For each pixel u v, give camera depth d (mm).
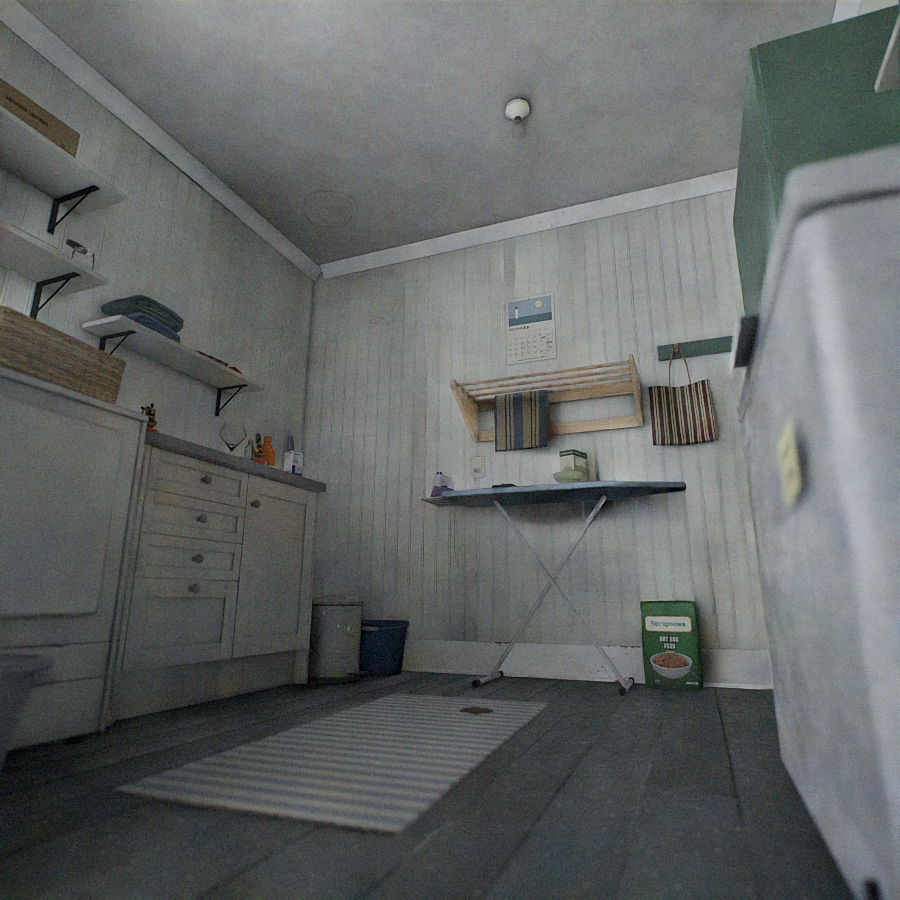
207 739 1605
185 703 2089
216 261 3166
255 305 3435
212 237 3153
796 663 944
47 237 2301
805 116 1645
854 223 618
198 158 3007
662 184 3185
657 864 861
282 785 1192
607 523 2939
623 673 2740
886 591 535
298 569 2671
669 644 2563
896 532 541
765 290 879
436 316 3603
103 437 1629
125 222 2646
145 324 2464
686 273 3090
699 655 2520
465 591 3127
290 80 2549
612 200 3295
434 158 3004
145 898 756
